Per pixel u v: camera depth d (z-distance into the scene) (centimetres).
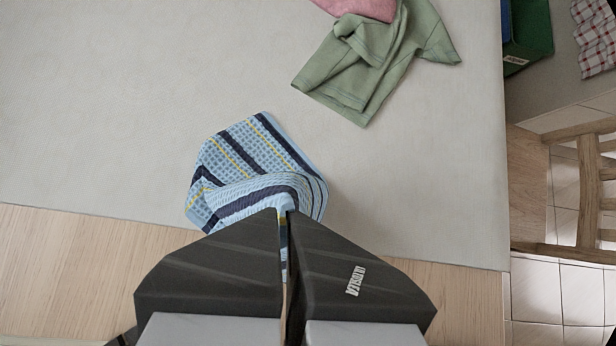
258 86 35.0
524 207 72.4
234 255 5.5
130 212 29.4
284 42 37.0
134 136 31.1
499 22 43.3
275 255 5.8
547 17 99.8
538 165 76.1
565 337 115.0
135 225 29.4
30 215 28.0
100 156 30.0
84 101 31.0
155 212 29.9
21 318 26.0
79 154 29.7
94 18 33.2
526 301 115.5
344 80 36.2
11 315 25.9
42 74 30.8
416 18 41.4
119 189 29.7
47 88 30.6
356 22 35.5
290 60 36.5
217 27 35.8
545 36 99.4
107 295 27.6
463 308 33.5
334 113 35.9
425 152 37.0
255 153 32.5
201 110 33.1
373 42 37.0
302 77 34.7
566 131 72.2
